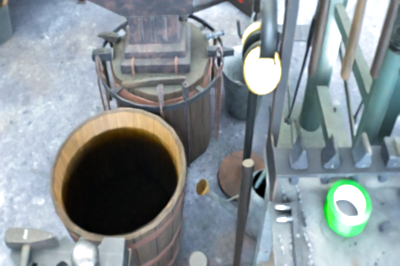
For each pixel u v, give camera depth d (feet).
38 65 8.712
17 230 3.679
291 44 2.772
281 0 10.004
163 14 5.787
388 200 3.255
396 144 3.036
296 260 2.940
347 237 3.072
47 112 7.854
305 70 8.447
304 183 3.387
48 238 3.649
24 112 7.869
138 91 5.980
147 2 5.647
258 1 2.845
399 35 3.487
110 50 6.323
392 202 3.241
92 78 8.405
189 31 6.525
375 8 9.864
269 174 3.390
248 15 9.558
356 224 2.968
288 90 6.753
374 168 3.069
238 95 7.174
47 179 6.902
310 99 6.849
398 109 4.036
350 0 10.053
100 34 6.676
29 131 7.567
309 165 3.104
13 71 8.625
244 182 4.282
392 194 3.288
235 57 7.643
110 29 9.394
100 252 3.724
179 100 6.040
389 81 3.438
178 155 5.312
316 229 3.126
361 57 4.883
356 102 7.883
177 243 5.781
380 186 3.342
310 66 2.836
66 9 9.973
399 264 2.906
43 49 9.042
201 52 6.458
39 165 7.083
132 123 5.805
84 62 8.717
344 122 7.574
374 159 3.121
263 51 2.575
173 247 5.595
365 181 3.378
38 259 3.668
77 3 10.086
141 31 5.963
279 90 3.046
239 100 7.260
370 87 4.225
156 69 6.145
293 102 6.215
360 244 3.029
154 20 5.860
